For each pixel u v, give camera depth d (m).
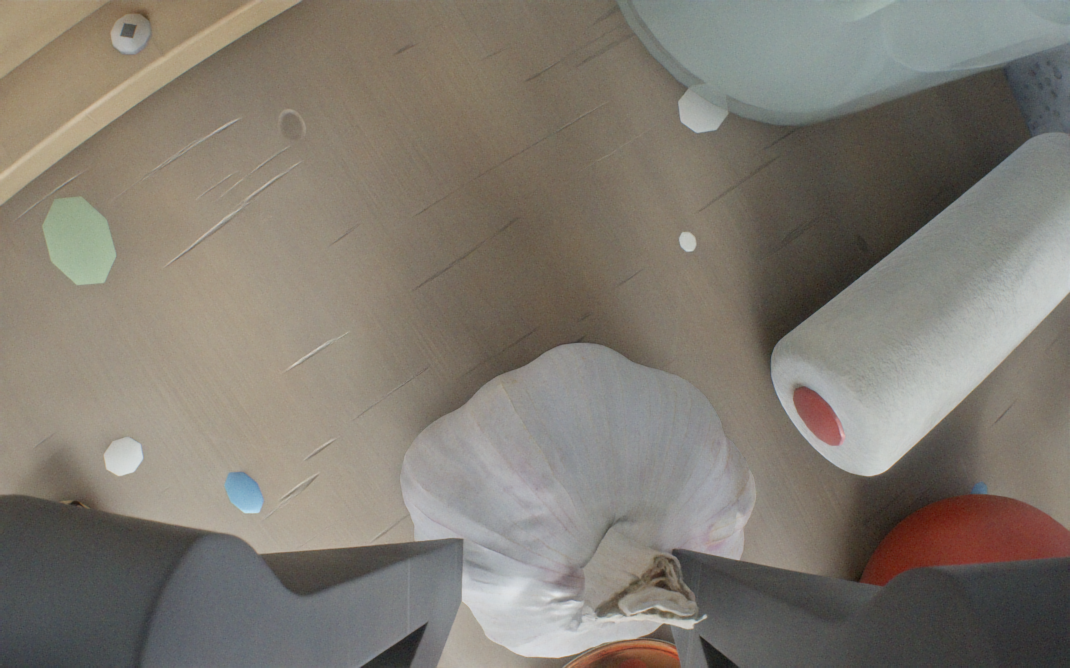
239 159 0.131
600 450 0.108
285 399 0.137
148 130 0.127
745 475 0.123
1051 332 0.184
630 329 0.153
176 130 0.128
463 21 0.139
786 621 0.064
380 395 0.142
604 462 0.108
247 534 0.138
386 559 0.082
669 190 0.152
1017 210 0.141
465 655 0.150
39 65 0.110
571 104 0.146
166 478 0.133
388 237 0.140
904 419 0.131
